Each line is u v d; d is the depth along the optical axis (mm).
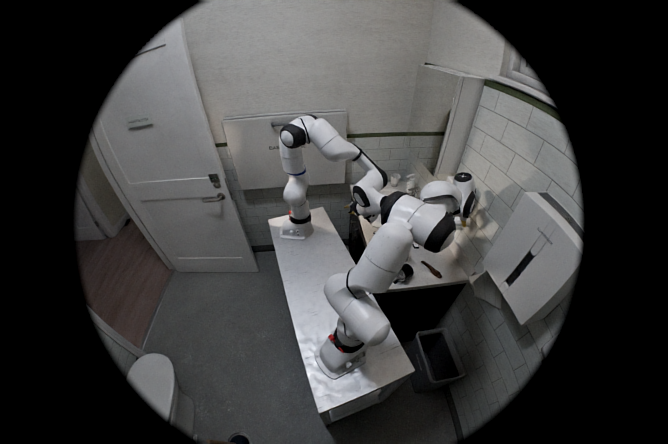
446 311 1387
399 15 1179
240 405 1368
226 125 1439
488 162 948
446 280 1134
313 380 813
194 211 1708
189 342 1689
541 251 600
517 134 766
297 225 1345
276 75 1366
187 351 1633
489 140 924
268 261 2328
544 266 588
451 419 1253
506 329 875
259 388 1456
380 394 1234
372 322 604
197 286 2101
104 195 2499
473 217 1089
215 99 1419
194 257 2081
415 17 1186
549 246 570
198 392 1412
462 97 931
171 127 1266
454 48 1057
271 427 1274
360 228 1607
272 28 1187
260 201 1997
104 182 2497
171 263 2128
